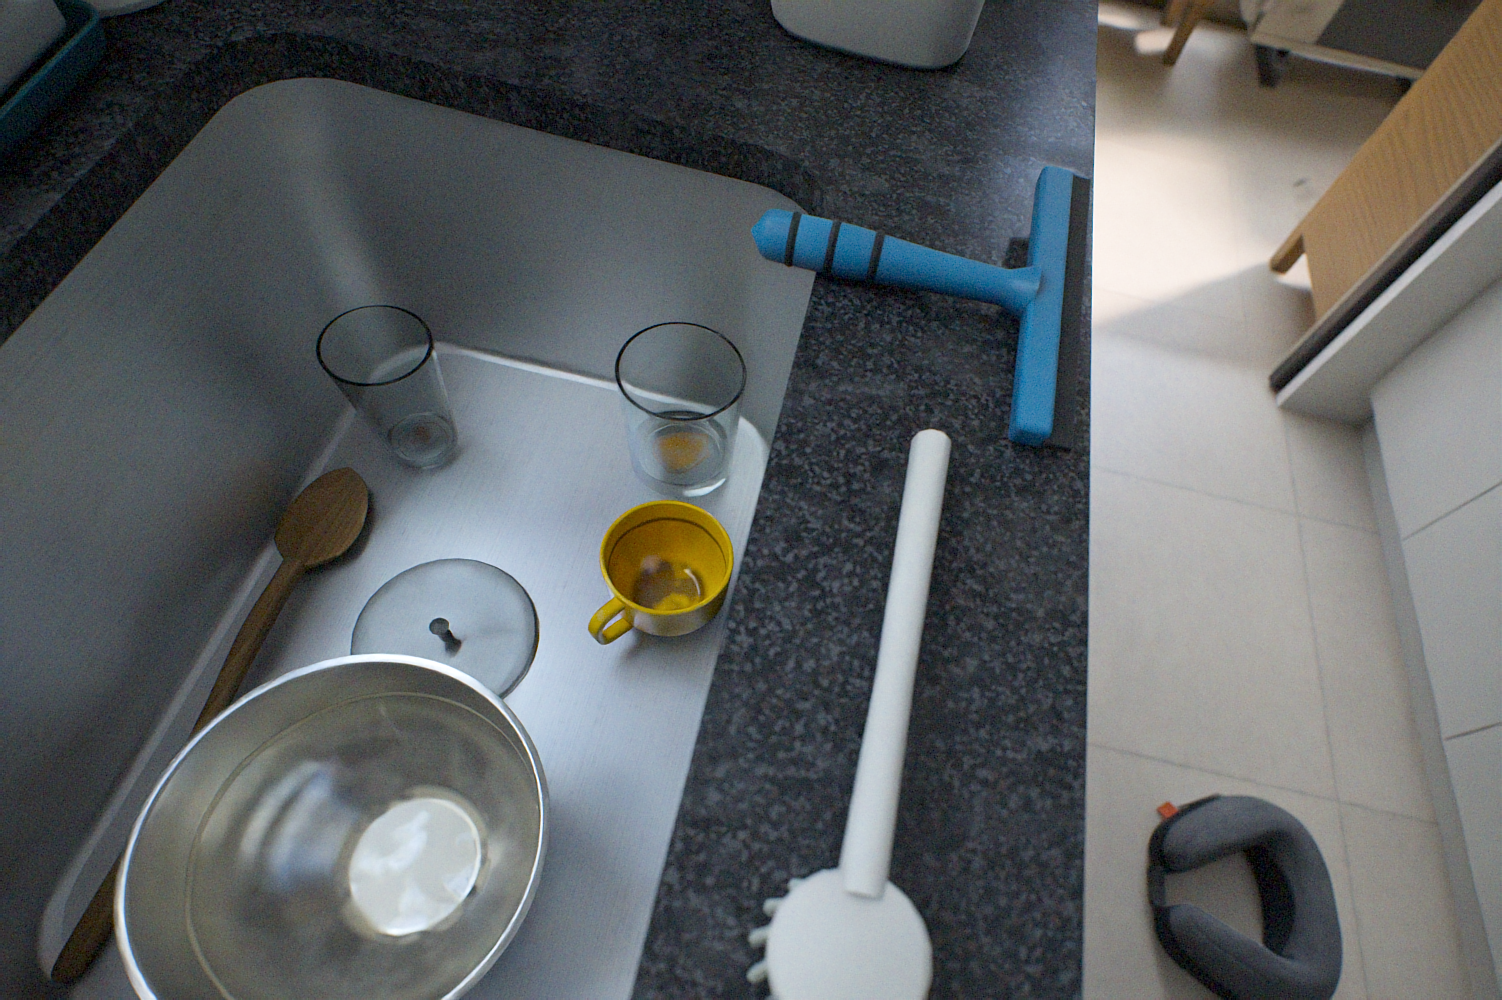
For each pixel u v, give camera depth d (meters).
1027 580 0.277
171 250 0.356
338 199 0.433
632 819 0.409
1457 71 1.392
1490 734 1.127
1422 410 1.390
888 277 0.324
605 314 0.485
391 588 0.446
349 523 0.456
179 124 0.345
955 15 0.387
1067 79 0.427
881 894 0.197
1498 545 1.184
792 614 0.260
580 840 0.401
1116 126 2.026
